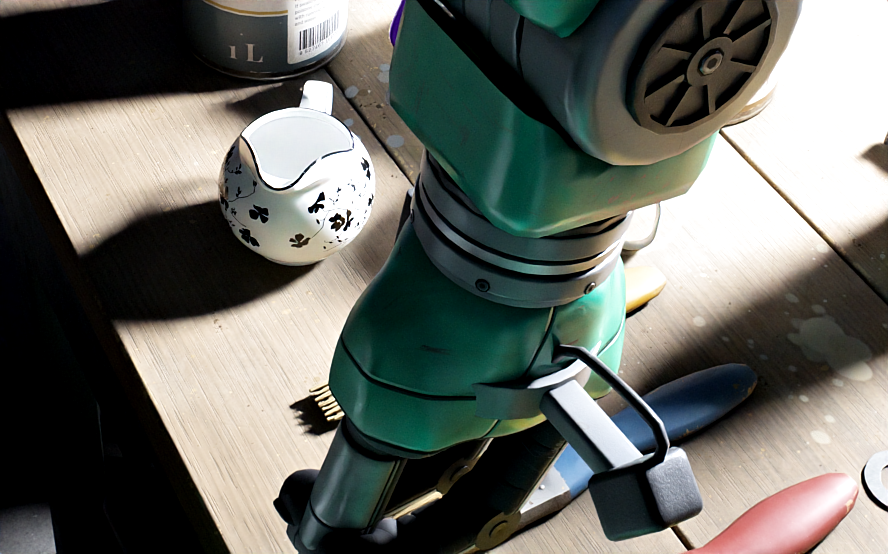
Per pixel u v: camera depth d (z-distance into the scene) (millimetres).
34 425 1693
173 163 951
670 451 413
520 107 375
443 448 440
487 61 393
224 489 775
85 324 987
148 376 825
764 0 367
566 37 353
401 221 479
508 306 423
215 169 950
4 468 1728
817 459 819
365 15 1080
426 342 425
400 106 417
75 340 1032
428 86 403
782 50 389
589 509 783
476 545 490
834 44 1097
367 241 914
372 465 452
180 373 829
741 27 370
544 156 375
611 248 424
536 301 418
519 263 411
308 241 859
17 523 1676
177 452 792
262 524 762
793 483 806
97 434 1383
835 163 1001
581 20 346
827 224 957
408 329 425
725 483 803
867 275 927
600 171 388
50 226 930
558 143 374
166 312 860
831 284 917
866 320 897
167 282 877
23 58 1015
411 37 407
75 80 1003
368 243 913
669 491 407
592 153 372
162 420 806
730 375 840
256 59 1004
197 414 809
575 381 442
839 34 1107
